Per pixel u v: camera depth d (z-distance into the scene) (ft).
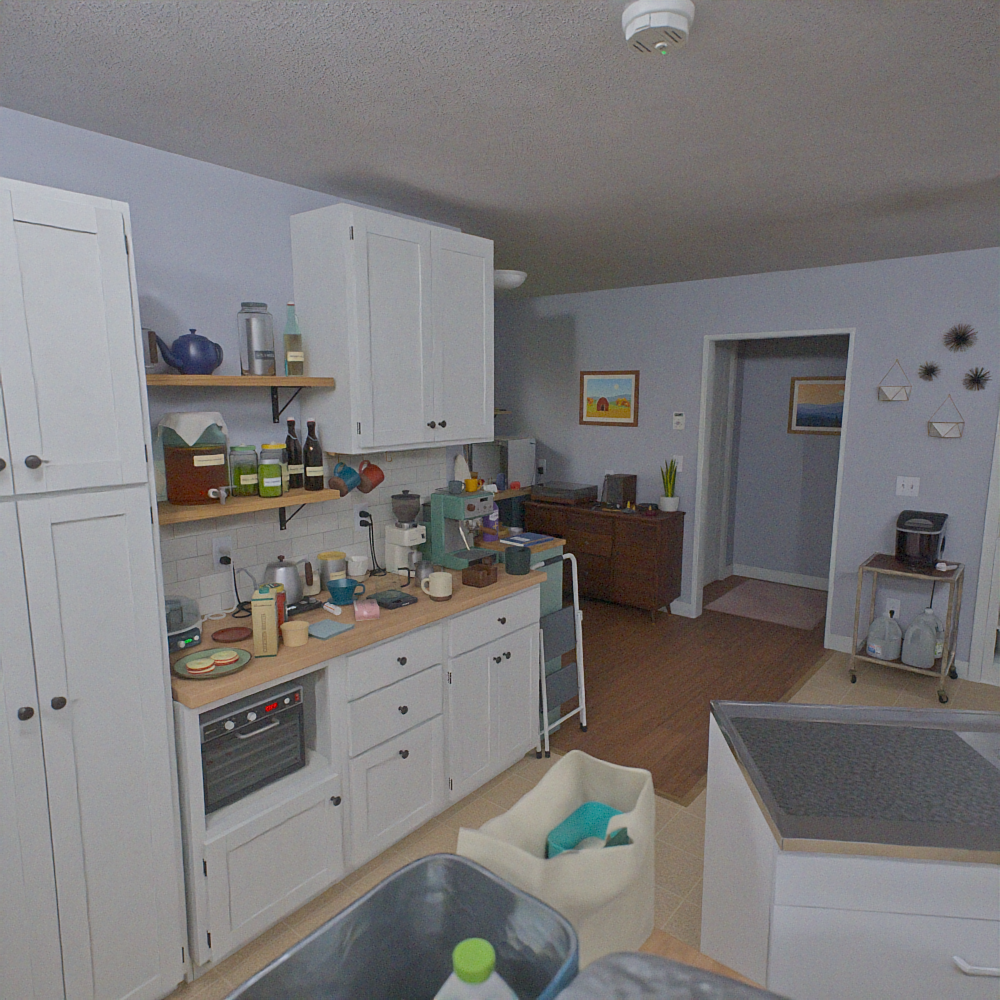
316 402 8.693
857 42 5.080
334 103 6.091
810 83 5.732
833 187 8.699
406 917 2.659
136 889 6.036
